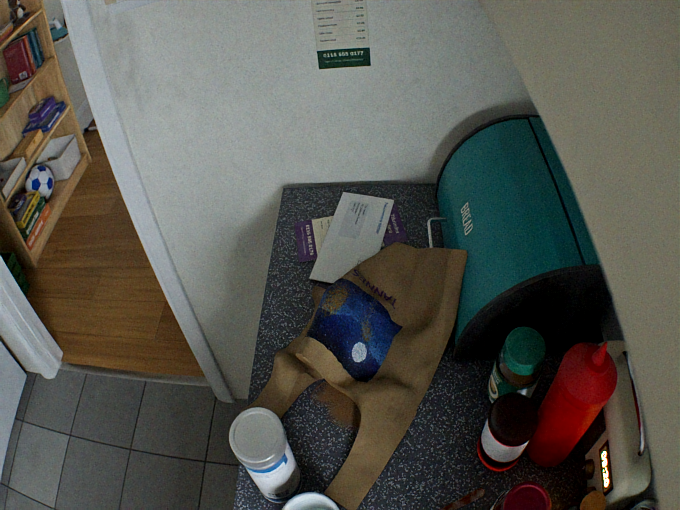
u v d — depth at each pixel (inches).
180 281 50.50
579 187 7.13
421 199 38.59
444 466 24.57
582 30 6.24
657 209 4.59
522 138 31.43
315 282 33.87
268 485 21.85
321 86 35.12
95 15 30.31
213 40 32.54
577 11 6.29
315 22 31.55
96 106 35.37
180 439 63.80
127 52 32.83
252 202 43.02
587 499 17.05
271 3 30.64
